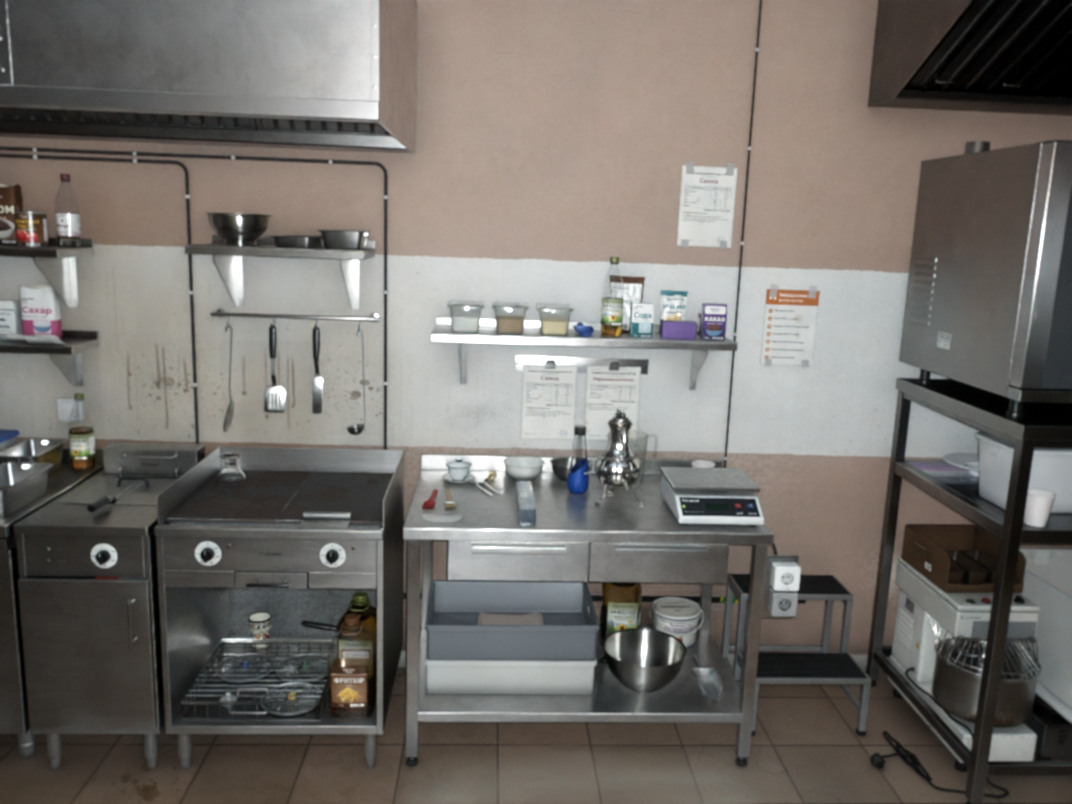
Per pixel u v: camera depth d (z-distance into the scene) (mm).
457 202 3304
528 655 3053
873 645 3594
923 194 3204
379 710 2898
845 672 3262
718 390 3497
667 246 3377
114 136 3005
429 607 3145
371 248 3311
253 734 3134
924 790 2955
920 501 3634
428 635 3016
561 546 2835
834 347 3489
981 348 2799
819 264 3422
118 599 2757
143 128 3005
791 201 3370
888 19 3153
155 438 3414
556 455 3513
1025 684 2975
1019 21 2749
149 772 2900
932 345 3111
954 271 2975
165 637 2810
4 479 2985
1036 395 2590
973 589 3152
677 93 3271
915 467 3368
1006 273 2672
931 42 2834
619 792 2886
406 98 2871
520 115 3256
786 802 2866
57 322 3217
